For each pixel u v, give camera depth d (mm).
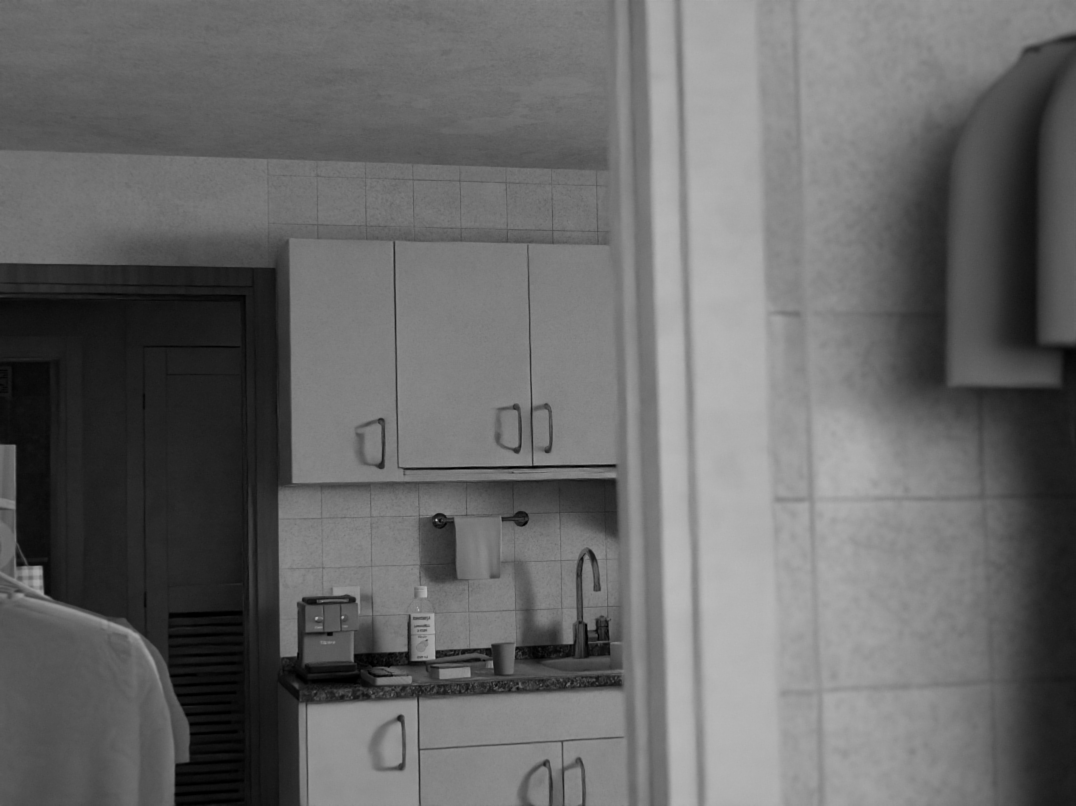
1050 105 1092
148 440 6563
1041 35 1349
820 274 1280
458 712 4325
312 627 4419
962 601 1292
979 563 1298
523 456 4682
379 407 4583
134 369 6567
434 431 4619
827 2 1299
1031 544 1311
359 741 4251
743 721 1221
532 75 4025
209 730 6560
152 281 4756
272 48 3743
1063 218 1074
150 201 4785
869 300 1289
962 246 1157
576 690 4415
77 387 6490
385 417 4585
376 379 4587
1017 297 1157
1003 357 1152
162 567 6541
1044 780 1299
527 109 4361
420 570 4915
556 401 4720
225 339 6671
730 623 1224
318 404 4539
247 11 3467
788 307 1271
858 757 1258
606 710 4433
